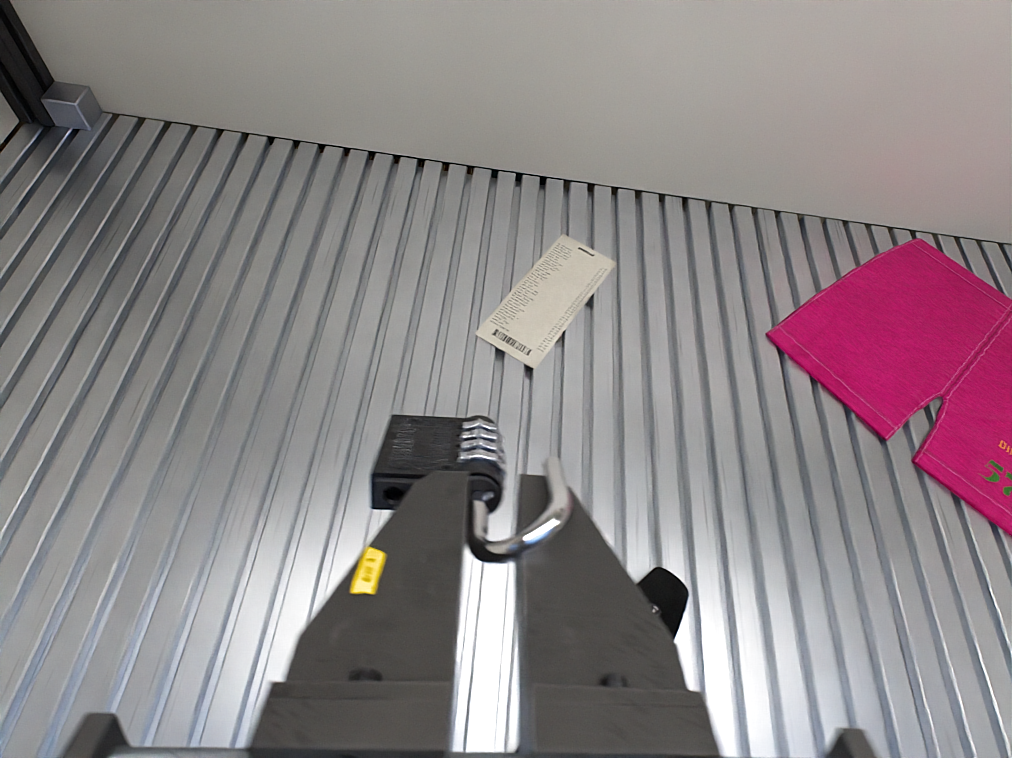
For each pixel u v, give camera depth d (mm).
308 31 647
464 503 170
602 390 625
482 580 513
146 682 446
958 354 704
